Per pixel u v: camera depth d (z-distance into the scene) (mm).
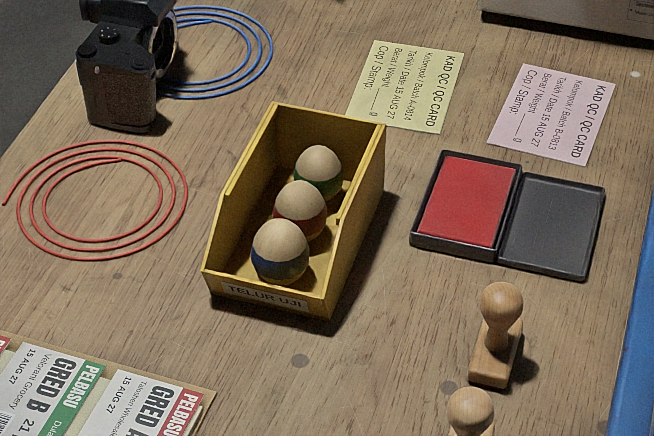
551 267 999
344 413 902
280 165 1086
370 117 1140
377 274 1000
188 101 1162
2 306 980
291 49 1218
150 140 1122
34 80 2568
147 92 1098
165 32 1176
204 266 952
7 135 2443
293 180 1076
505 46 1217
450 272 1001
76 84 1182
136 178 1086
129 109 1110
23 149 1115
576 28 1237
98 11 1127
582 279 988
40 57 2624
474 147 1110
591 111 1142
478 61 1200
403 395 913
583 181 1076
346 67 1196
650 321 885
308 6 1270
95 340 954
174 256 1017
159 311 974
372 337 953
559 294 982
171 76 1189
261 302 973
